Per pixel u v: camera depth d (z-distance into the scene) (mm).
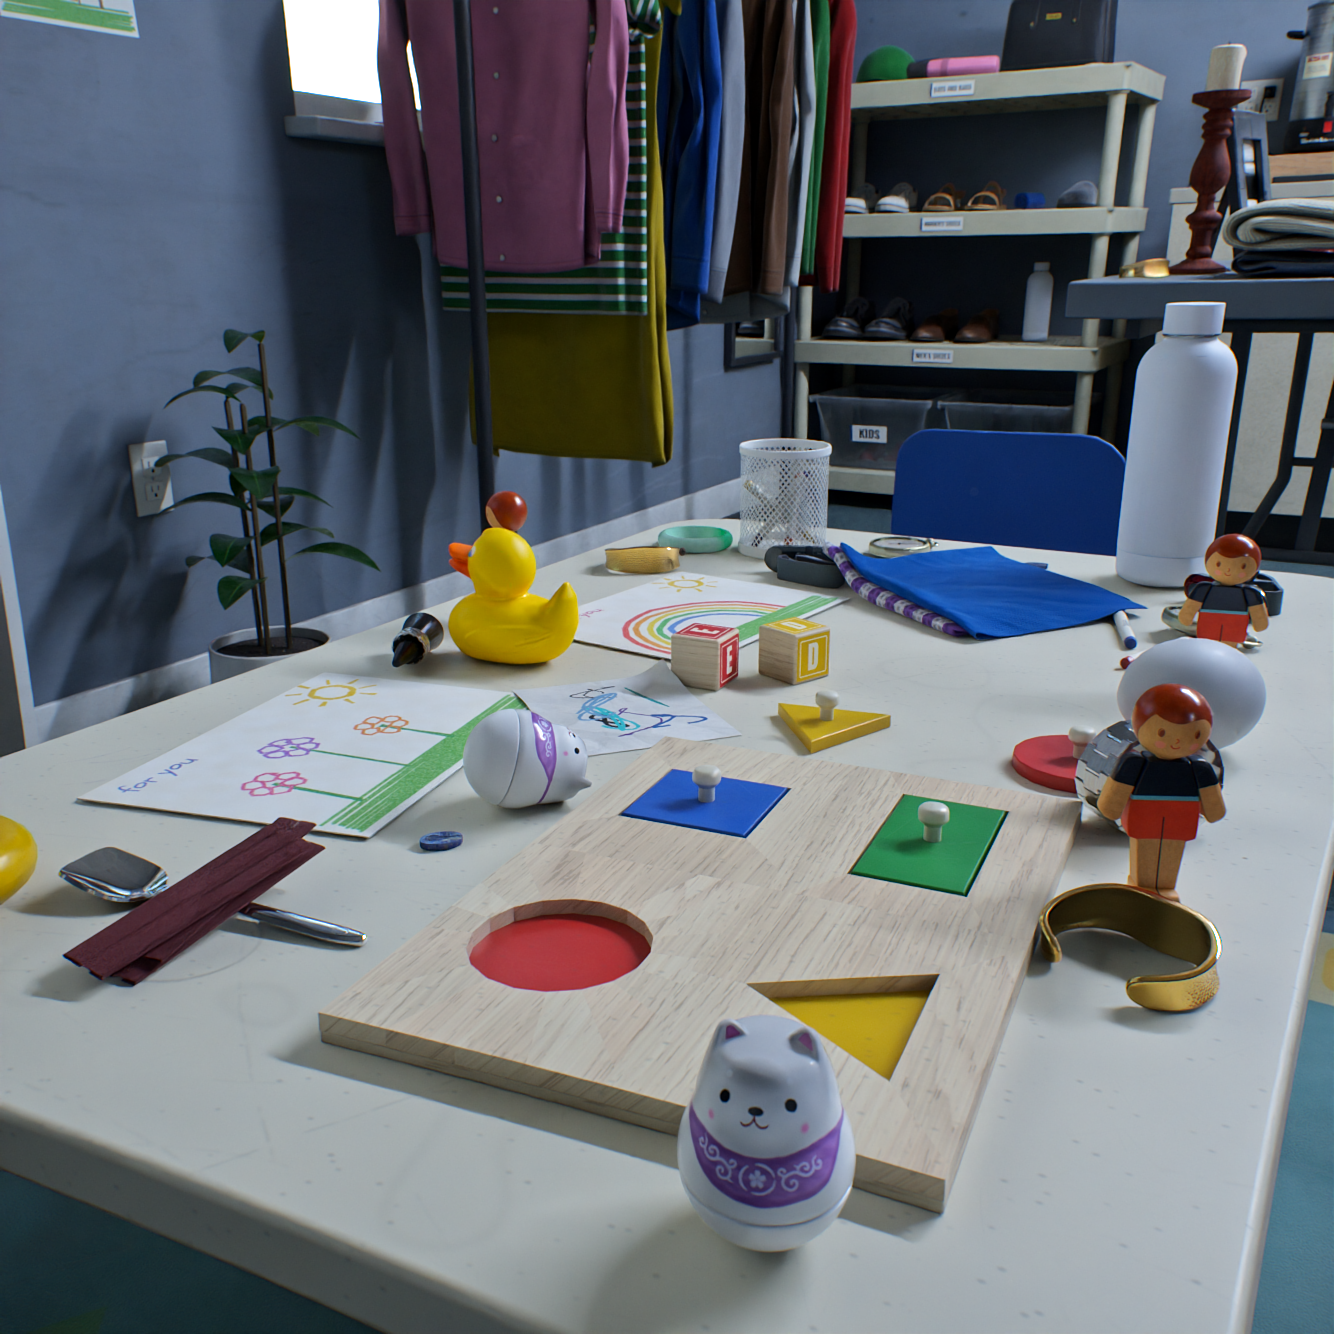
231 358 2336
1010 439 1640
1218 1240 401
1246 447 3588
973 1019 481
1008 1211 408
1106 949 554
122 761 748
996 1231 400
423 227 2466
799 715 795
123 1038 494
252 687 868
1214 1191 420
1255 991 527
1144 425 1090
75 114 2040
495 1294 376
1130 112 4074
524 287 2521
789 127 2792
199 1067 476
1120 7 4026
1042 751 741
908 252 4467
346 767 731
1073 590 1060
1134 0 4006
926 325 4159
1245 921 579
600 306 2462
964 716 818
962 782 687
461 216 2431
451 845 638
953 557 1153
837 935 536
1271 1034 500
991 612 1003
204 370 2290
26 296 2004
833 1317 369
